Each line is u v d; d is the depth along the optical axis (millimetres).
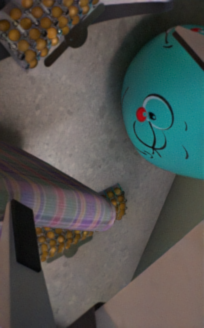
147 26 433
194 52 149
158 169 518
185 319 79
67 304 498
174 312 81
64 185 272
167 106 368
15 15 258
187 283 82
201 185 529
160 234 553
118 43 417
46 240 428
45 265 455
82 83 407
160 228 554
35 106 384
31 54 268
